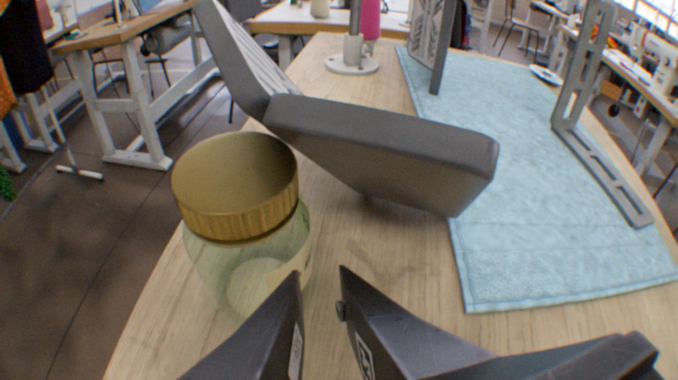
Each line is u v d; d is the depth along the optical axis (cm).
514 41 398.6
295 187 13.3
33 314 79.8
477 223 23.6
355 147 10.8
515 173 28.6
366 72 43.9
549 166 29.9
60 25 157.0
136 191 136.7
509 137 33.5
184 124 181.2
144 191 137.1
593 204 25.7
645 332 15.2
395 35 84.4
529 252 21.5
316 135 10.8
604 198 26.5
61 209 123.2
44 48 83.1
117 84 233.8
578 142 34.6
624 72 107.0
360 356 7.4
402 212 24.8
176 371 14.6
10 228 108.2
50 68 90.3
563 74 183.6
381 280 20.3
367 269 20.9
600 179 27.9
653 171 123.0
